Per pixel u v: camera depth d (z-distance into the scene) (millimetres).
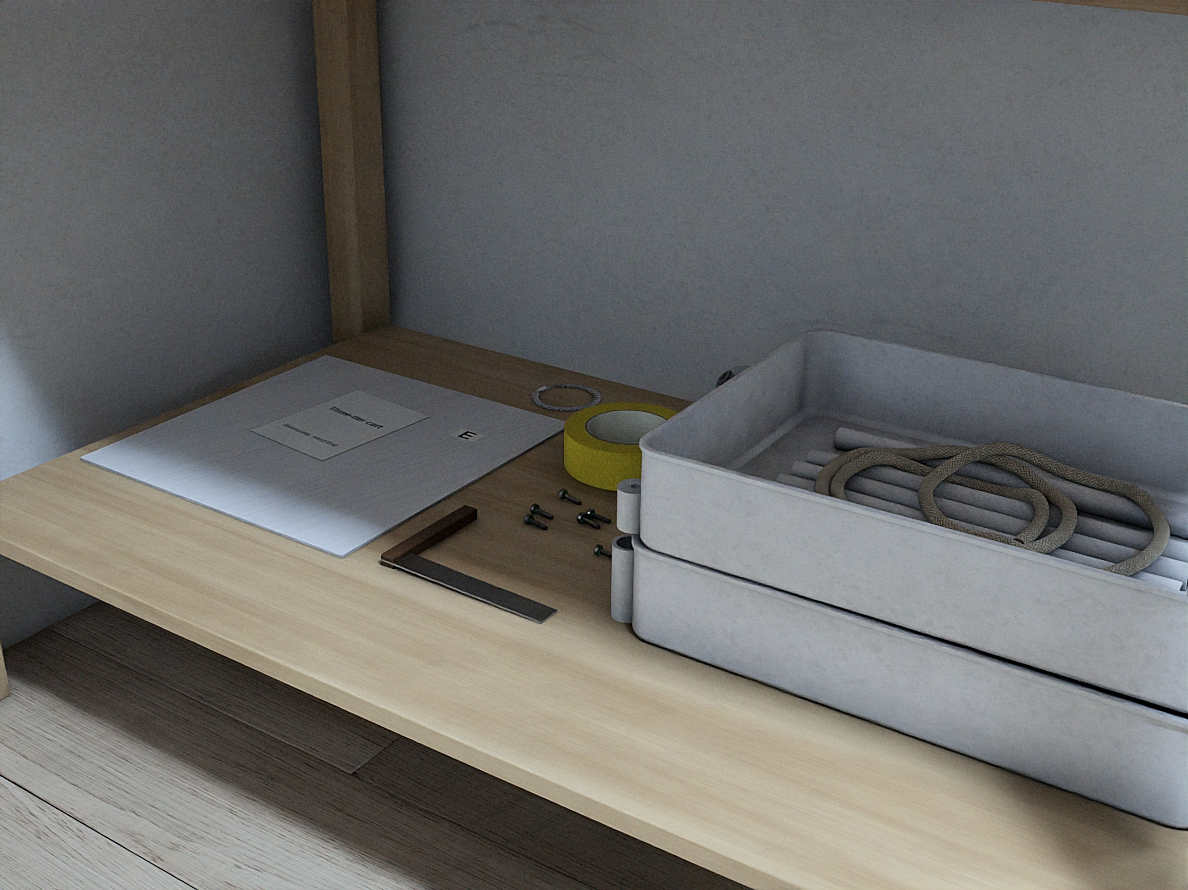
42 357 1393
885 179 1323
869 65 1294
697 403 1059
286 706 1347
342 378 1519
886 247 1346
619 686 1001
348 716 1334
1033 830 862
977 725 914
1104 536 1009
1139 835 858
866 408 1217
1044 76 1210
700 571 995
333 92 1561
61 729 1305
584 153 1501
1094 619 845
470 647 1044
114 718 1323
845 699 966
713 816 872
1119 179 1205
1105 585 834
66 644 1438
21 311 1360
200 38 1463
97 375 1456
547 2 1462
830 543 928
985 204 1278
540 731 950
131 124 1416
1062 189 1235
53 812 1198
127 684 1375
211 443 1361
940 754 932
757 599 978
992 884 818
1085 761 879
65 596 1478
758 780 905
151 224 1468
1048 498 1052
